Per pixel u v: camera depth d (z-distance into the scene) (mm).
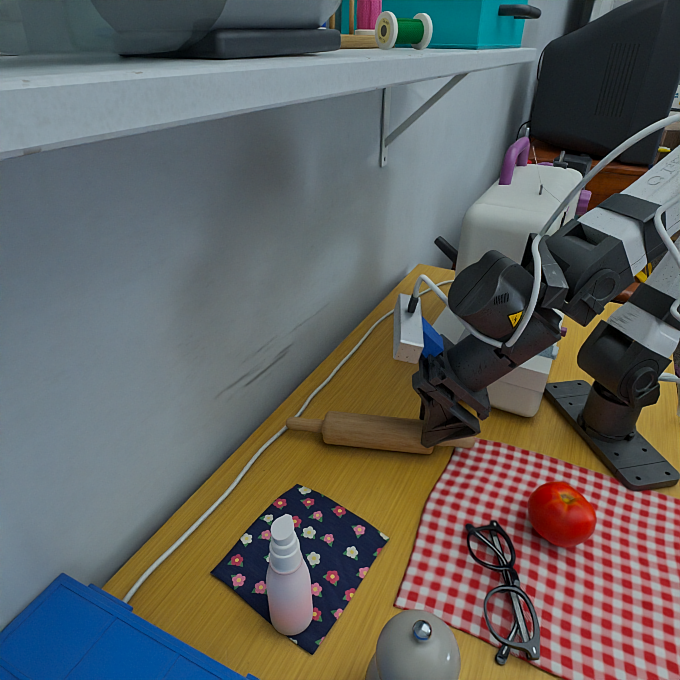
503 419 683
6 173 324
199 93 181
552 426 672
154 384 500
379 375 768
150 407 503
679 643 427
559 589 470
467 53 465
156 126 168
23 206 340
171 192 457
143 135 413
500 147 1822
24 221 343
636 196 470
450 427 569
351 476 591
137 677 377
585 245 472
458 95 1189
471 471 597
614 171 1572
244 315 613
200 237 507
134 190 419
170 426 538
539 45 2039
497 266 448
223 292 564
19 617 412
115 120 153
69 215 372
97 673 378
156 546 506
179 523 531
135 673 379
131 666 384
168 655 391
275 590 397
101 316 421
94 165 380
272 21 245
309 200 684
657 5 1372
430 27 450
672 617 446
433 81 1009
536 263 442
